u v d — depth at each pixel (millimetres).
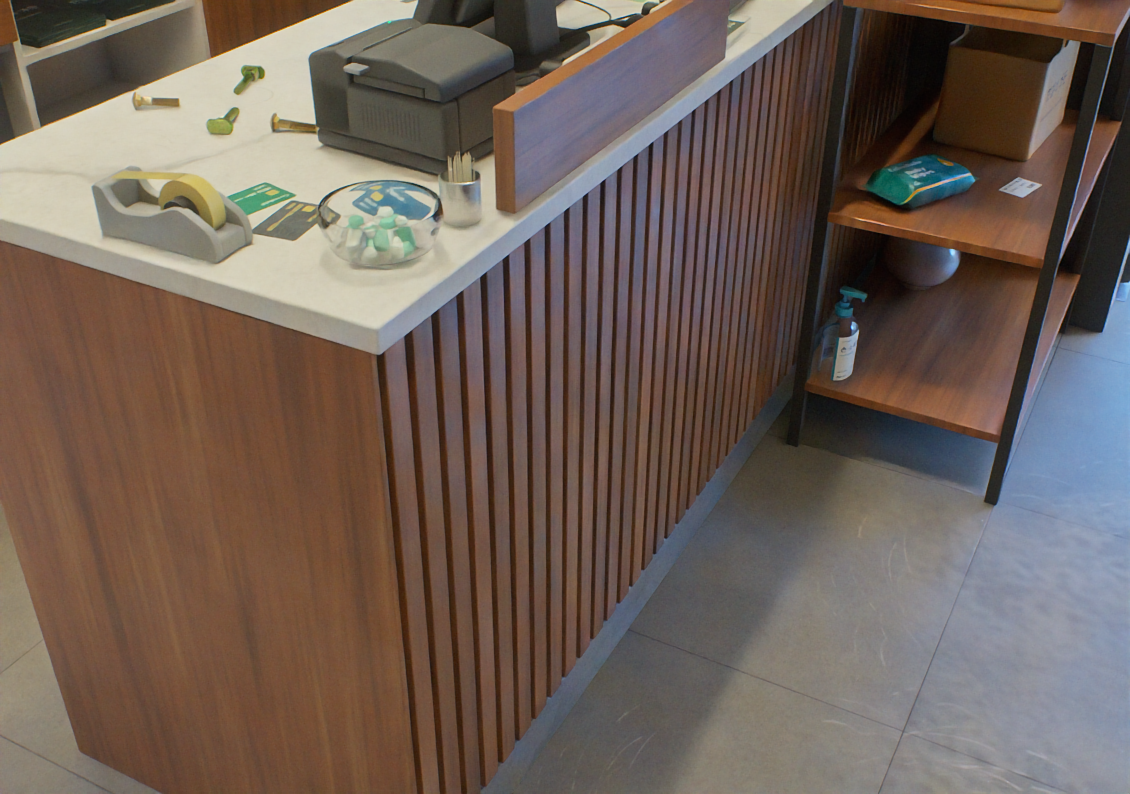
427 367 1248
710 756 1880
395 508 1275
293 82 1651
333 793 1574
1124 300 3094
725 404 2242
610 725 1928
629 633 2096
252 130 1508
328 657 1425
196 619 1518
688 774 1852
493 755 1694
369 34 1430
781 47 1976
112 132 1495
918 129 2605
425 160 1394
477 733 1622
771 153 2081
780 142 2109
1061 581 2223
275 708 1536
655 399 1893
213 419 1302
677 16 1566
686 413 2050
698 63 1673
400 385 1210
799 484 2448
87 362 1357
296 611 1409
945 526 2347
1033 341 2198
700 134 1758
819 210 2264
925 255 2699
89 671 1719
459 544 1422
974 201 2307
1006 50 2642
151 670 1635
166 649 1589
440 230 1288
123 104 1573
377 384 1168
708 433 2196
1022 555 2281
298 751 1563
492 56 1407
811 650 2070
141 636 1603
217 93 1611
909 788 1837
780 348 2486
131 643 1624
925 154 2492
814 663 2045
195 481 1374
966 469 2499
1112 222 2823
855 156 2624
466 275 1239
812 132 2269
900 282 2820
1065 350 2893
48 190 1354
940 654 2067
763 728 1928
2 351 1423
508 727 1715
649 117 1566
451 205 1283
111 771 1838
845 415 2653
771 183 2130
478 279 1293
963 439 2586
